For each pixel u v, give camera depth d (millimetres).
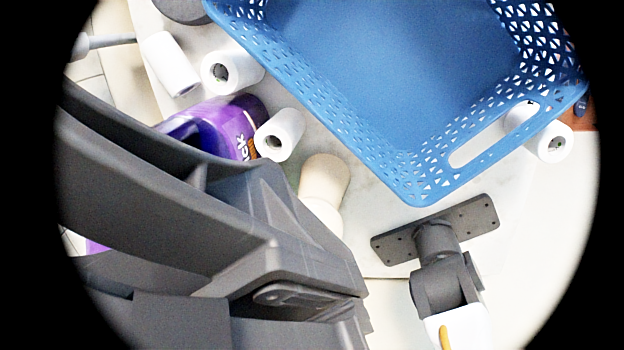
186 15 251
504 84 245
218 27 284
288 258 50
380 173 217
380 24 254
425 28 249
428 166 261
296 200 116
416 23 248
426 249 323
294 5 257
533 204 611
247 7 228
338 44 270
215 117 226
